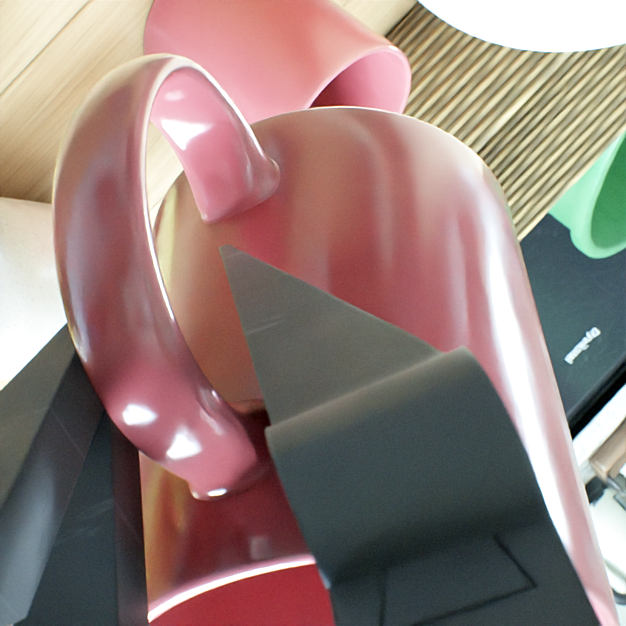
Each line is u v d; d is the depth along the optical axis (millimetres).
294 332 111
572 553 136
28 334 391
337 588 78
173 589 131
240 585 196
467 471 76
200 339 158
